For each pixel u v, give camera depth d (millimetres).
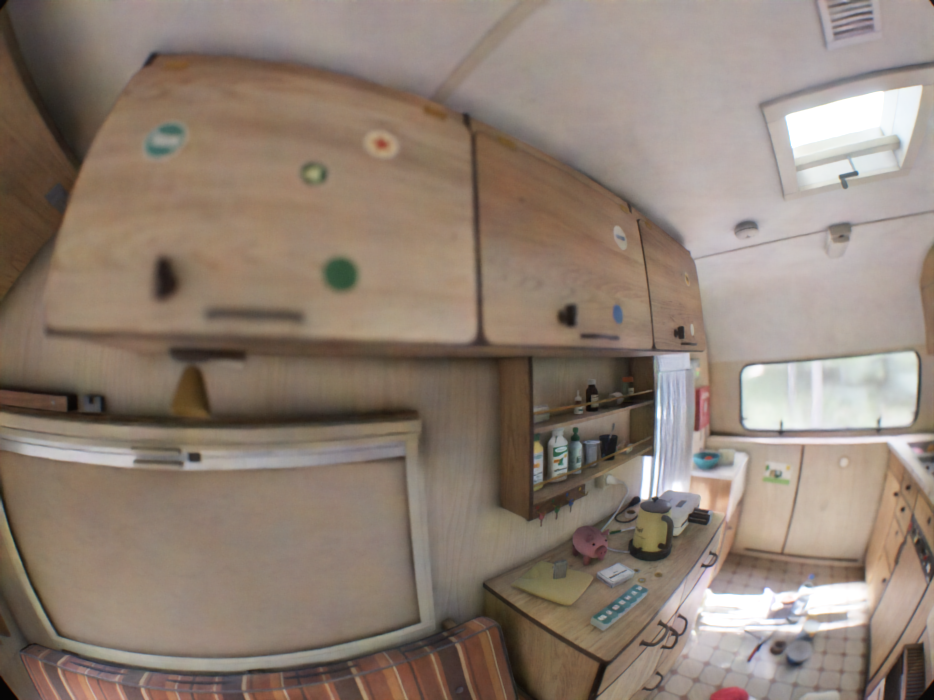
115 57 130
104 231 172
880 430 811
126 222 189
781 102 287
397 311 363
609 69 364
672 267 874
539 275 501
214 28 195
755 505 1459
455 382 766
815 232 725
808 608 629
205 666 271
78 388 294
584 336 541
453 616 689
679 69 324
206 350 339
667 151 563
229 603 368
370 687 374
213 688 219
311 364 585
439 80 413
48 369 246
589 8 251
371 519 566
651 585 616
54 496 191
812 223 676
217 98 236
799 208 622
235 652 334
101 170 159
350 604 506
